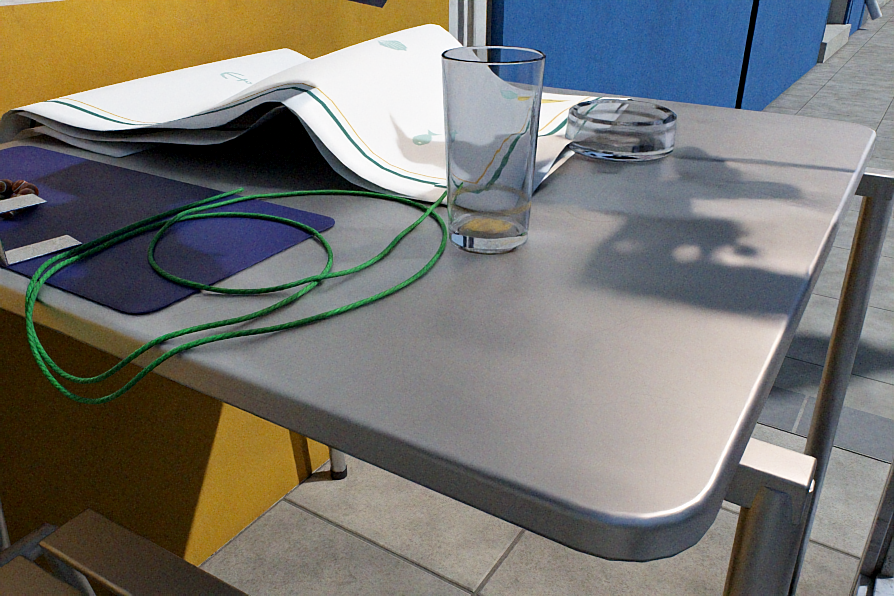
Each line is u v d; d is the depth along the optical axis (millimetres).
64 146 708
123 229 509
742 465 332
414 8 1349
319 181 614
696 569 1216
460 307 416
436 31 906
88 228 517
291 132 755
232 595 604
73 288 433
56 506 968
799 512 325
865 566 1022
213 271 454
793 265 467
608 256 479
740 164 658
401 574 1206
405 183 595
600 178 622
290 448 1353
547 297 427
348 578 1199
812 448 866
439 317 405
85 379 397
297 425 343
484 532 1289
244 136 741
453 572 1210
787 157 678
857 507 1345
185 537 1181
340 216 542
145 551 646
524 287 438
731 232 516
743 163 661
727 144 717
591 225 527
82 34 848
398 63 750
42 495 947
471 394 340
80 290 431
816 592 1175
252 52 1060
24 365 885
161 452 1097
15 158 667
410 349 375
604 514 273
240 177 624
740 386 346
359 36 1242
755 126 779
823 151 695
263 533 1286
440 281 445
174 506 1145
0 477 893
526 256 479
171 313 409
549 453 302
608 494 281
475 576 1203
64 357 926
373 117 658
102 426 998
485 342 381
